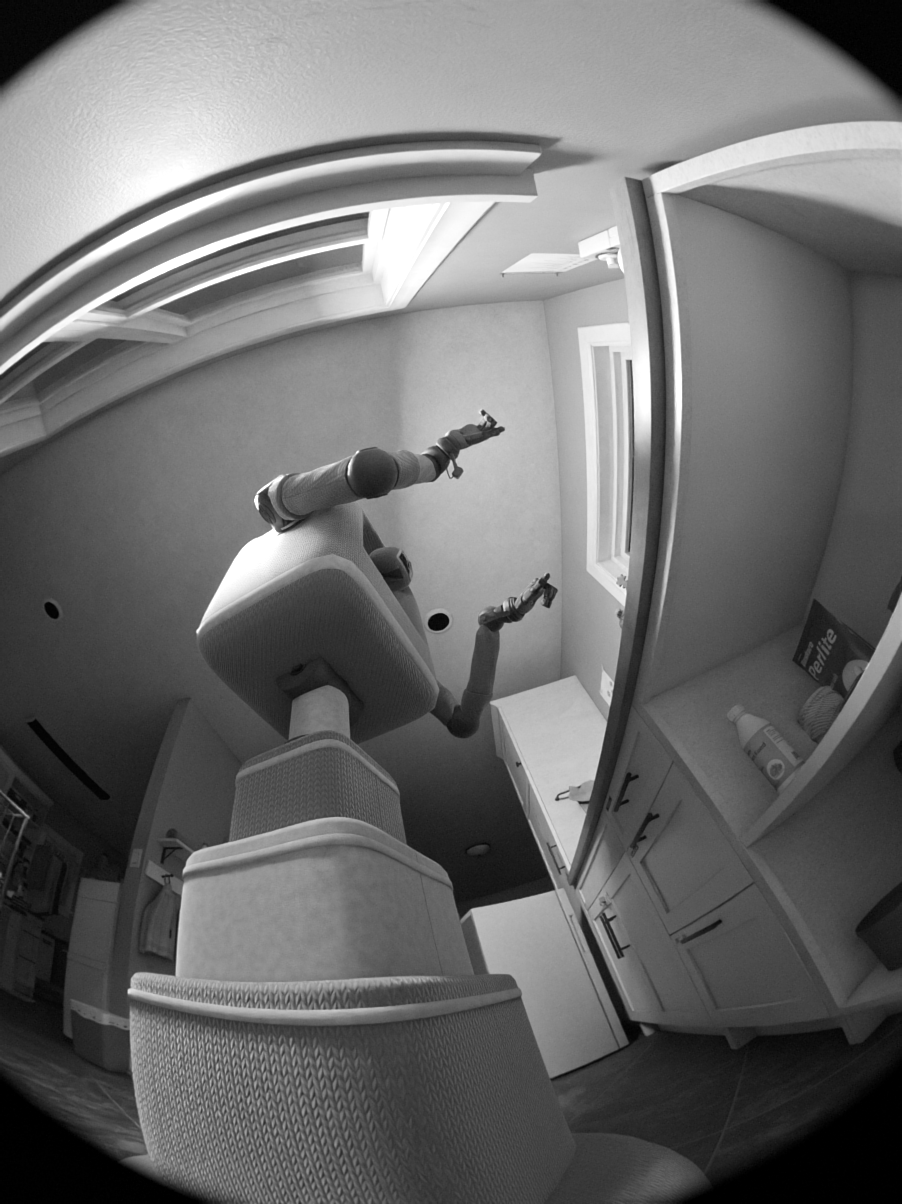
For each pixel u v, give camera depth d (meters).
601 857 1.111
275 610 0.603
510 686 2.942
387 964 0.221
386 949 0.234
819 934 0.247
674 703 0.720
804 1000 0.186
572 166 0.309
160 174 0.166
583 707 2.424
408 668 0.720
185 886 0.297
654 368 0.435
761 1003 0.280
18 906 1.115
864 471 0.525
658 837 0.718
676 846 0.642
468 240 0.637
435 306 1.540
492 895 5.711
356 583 0.629
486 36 0.085
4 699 2.006
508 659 2.796
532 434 2.036
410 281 0.912
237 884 0.283
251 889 0.276
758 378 0.446
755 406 0.469
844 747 0.307
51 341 0.517
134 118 0.078
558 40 0.082
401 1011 0.155
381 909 0.267
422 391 1.817
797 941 0.260
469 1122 0.086
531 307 1.692
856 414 0.500
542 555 2.426
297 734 0.551
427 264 0.751
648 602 0.632
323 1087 0.097
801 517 0.611
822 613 0.565
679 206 0.304
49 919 1.687
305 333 1.527
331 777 0.417
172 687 2.324
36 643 1.898
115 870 3.011
